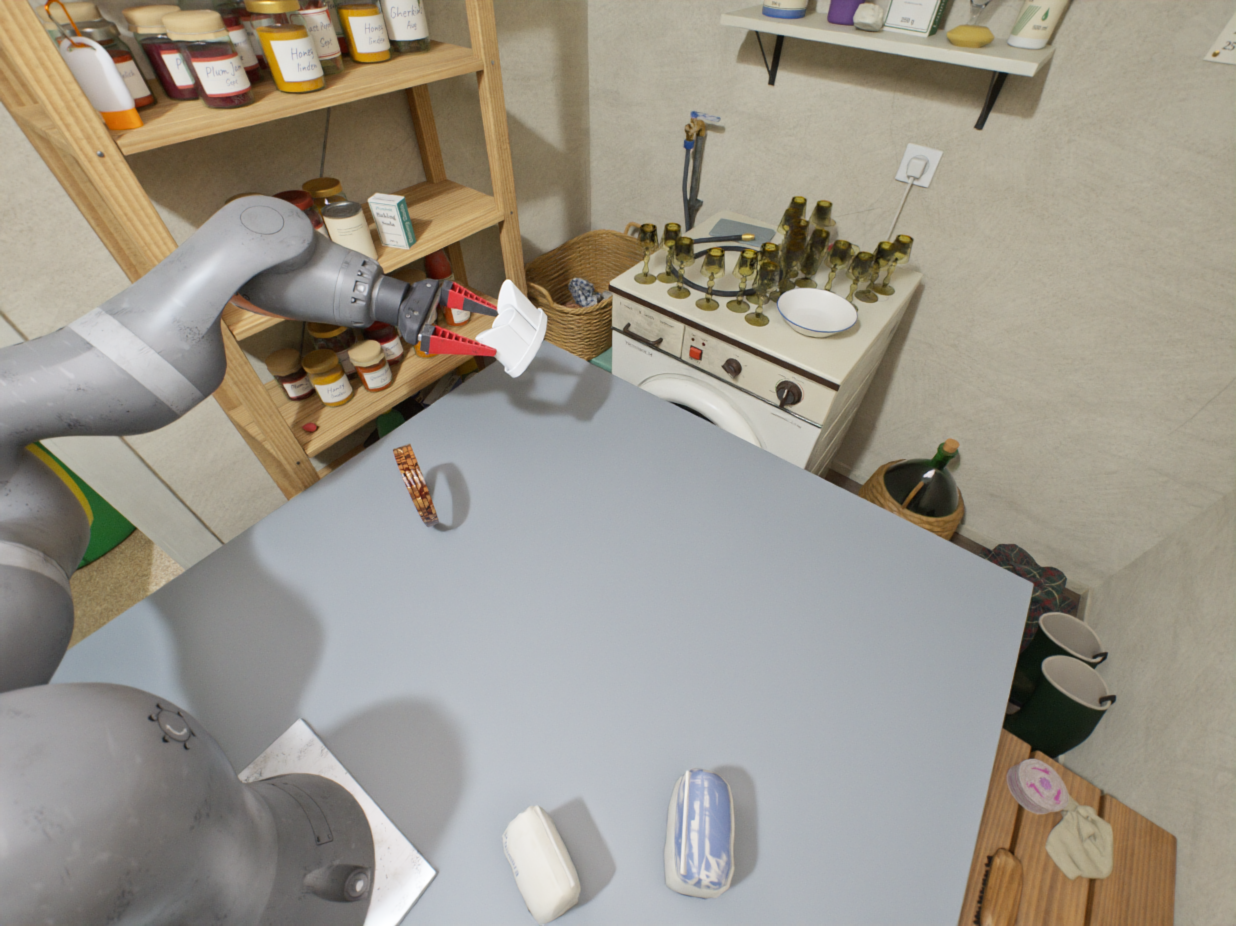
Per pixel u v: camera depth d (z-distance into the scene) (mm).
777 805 645
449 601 814
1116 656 1373
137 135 737
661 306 1251
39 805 276
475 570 851
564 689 730
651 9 1496
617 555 876
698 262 1384
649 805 642
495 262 1787
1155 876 863
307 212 1079
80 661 740
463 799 641
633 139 1764
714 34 1433
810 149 1450
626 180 1874
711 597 829
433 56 1084
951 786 663
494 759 671
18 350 529
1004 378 1480
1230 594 1123
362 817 609
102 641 759
